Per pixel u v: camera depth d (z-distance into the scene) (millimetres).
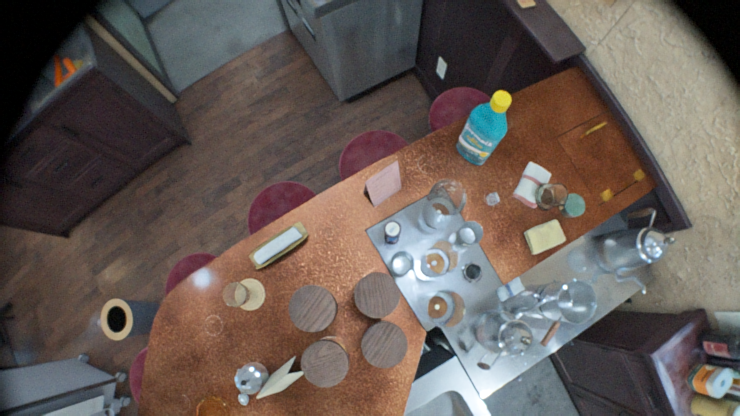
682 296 952
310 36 1460
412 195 814
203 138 1869
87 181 1552
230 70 1889
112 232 1844
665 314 1054
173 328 799
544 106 827
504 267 808
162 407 790
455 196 815
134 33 1582
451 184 816
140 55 1481
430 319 802
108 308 1519
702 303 878
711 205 698
